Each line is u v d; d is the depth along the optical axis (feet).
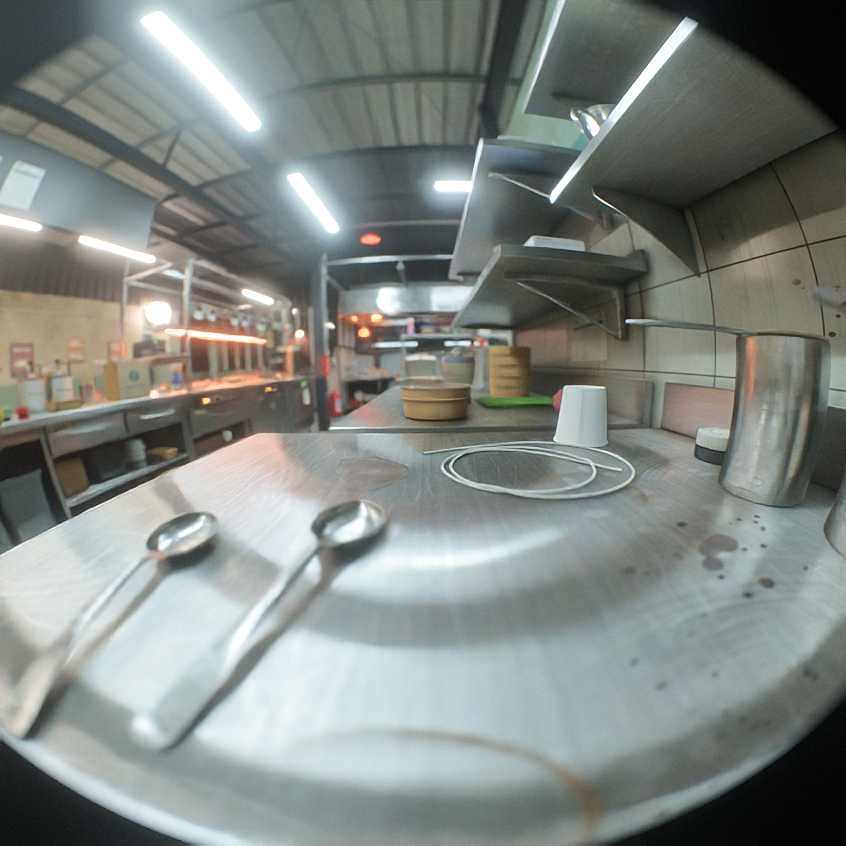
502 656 0.285
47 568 0.326
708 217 0.853
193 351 30.254
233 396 7.518
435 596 0.426
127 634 0.253
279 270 18.908
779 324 0.678
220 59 1.746
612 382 2.059
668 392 1.447
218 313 6.390
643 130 0.495
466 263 4.243
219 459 1.189
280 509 0.751
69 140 2.165
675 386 1.382
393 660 0.292
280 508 0.757
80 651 0.180
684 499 0.645
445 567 0.507
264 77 2.812
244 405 8.074
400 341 28.605
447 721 0.187
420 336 10.738
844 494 0.230
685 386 1.297
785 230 0.452
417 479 0.971
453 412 2.026
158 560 0.465
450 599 0.417
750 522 0.445
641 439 1.316
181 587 0.399
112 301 11.833
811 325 0.510
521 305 3.078
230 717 0.166
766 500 0.487
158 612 0.322
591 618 0.327
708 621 0.237
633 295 1.763
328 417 14.068
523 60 2.309
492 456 1.190
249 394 8.315
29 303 6.827
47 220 2.164
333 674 0.263
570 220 2.371
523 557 0.517
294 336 29.181
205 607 0.361
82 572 0.358
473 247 3.554
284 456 1.245
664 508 0.620
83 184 2.438
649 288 1.566
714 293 1.028
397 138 6.189
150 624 0.291
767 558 0.306
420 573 0.492
